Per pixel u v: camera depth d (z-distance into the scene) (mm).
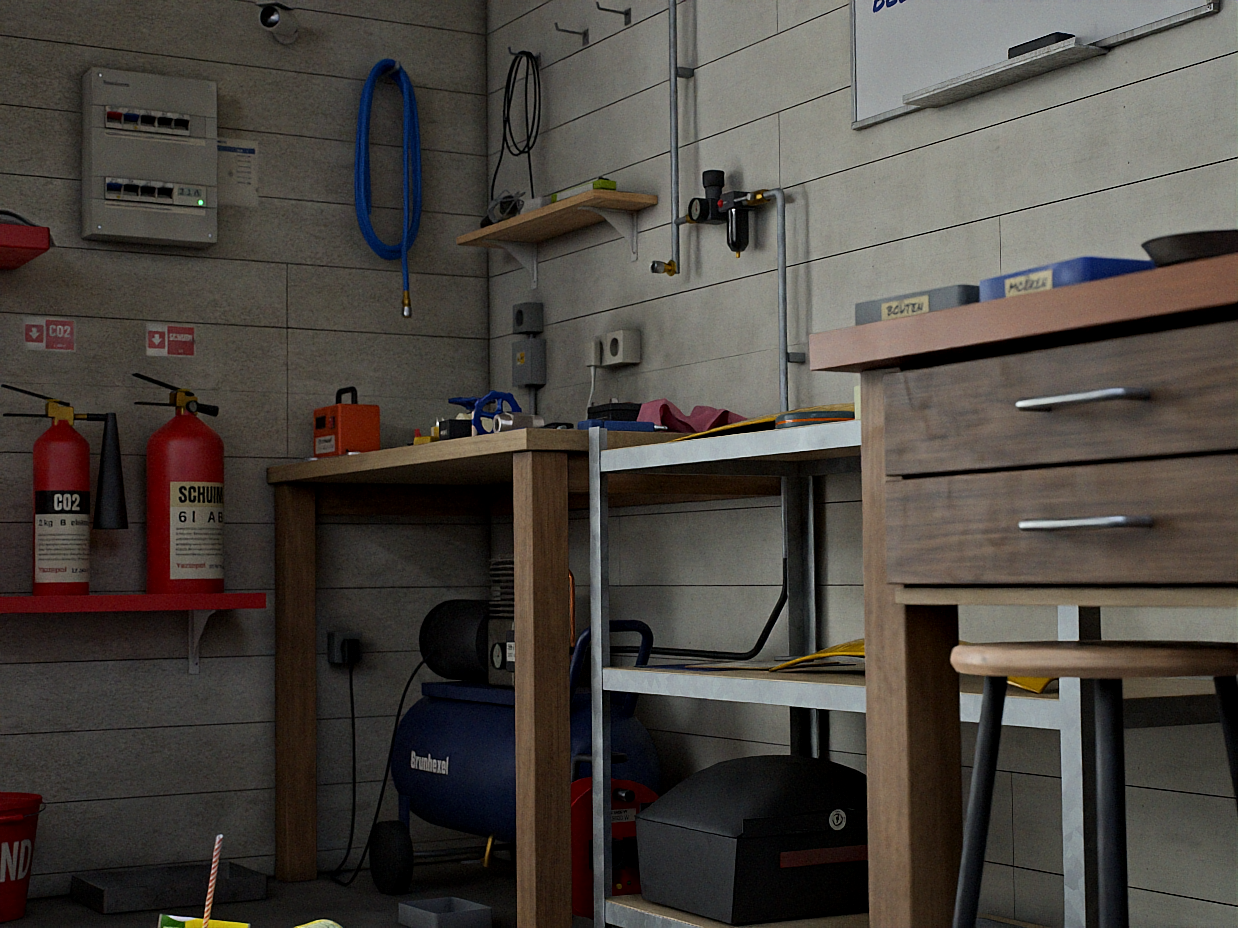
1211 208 2752
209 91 4282
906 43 3325
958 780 2021
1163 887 2809
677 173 3895
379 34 4583
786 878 3039
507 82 4495
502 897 4058
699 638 3870
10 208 4140
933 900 1997
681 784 3247
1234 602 1608
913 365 2022
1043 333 1768
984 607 3148
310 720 4330
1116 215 2910
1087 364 1738
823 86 3545
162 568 4113
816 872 3064
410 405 4576
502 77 4646
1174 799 2794
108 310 4233
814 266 3560
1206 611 2748
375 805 4483
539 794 3312
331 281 4492
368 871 4440
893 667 2013
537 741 3315
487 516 4660
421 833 4536
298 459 4432
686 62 3945
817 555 3538
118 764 4195
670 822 3163
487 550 4655
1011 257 3106
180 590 4105
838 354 2027
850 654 2860
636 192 4105
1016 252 3097
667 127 4003
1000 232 3130
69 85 4215
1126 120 2896
